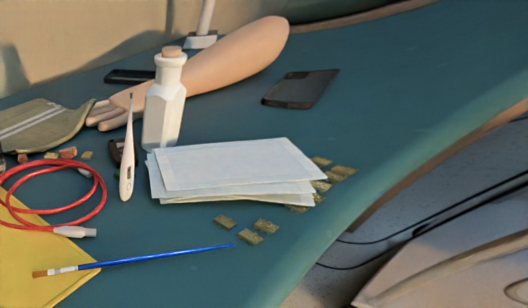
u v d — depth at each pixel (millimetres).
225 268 282
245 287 265
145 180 395
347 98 517
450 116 433
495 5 622
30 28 674
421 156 398
